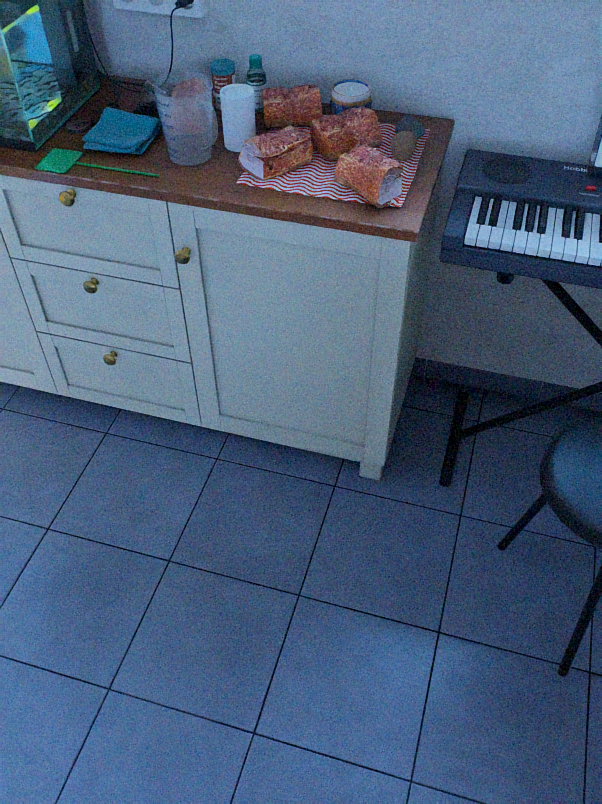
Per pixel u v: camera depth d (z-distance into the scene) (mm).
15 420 2213
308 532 1946
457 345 2192
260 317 1717
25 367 2115
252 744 1598
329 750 1588
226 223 1545
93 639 1759
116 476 2073
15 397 2274
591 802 1516
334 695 1665
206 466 2092
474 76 1641
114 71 1881
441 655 1724
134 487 2047
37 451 2134
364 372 1747
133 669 1710
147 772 1564
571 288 1948
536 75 1603
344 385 1797
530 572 1862
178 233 1600
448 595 1823
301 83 1764
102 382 2062
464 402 2199
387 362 1692
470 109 1694
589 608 1542
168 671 1706
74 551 1916
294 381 1837
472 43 1594
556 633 1755
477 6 1541
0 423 2206
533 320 2053
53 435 2173
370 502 2005
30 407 2246
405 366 1934
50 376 2097
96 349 1955
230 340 1799
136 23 1775
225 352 1834
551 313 2020
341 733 1611
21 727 1628
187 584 1851
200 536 1942
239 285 1666
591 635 1753
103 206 1617
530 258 1478
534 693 1663
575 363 2116
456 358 2228
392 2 1582
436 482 2046
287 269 1595
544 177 1599
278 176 1547
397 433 2163
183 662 1720
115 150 1596
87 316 1885
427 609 1799
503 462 2089
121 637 1761
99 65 1881
